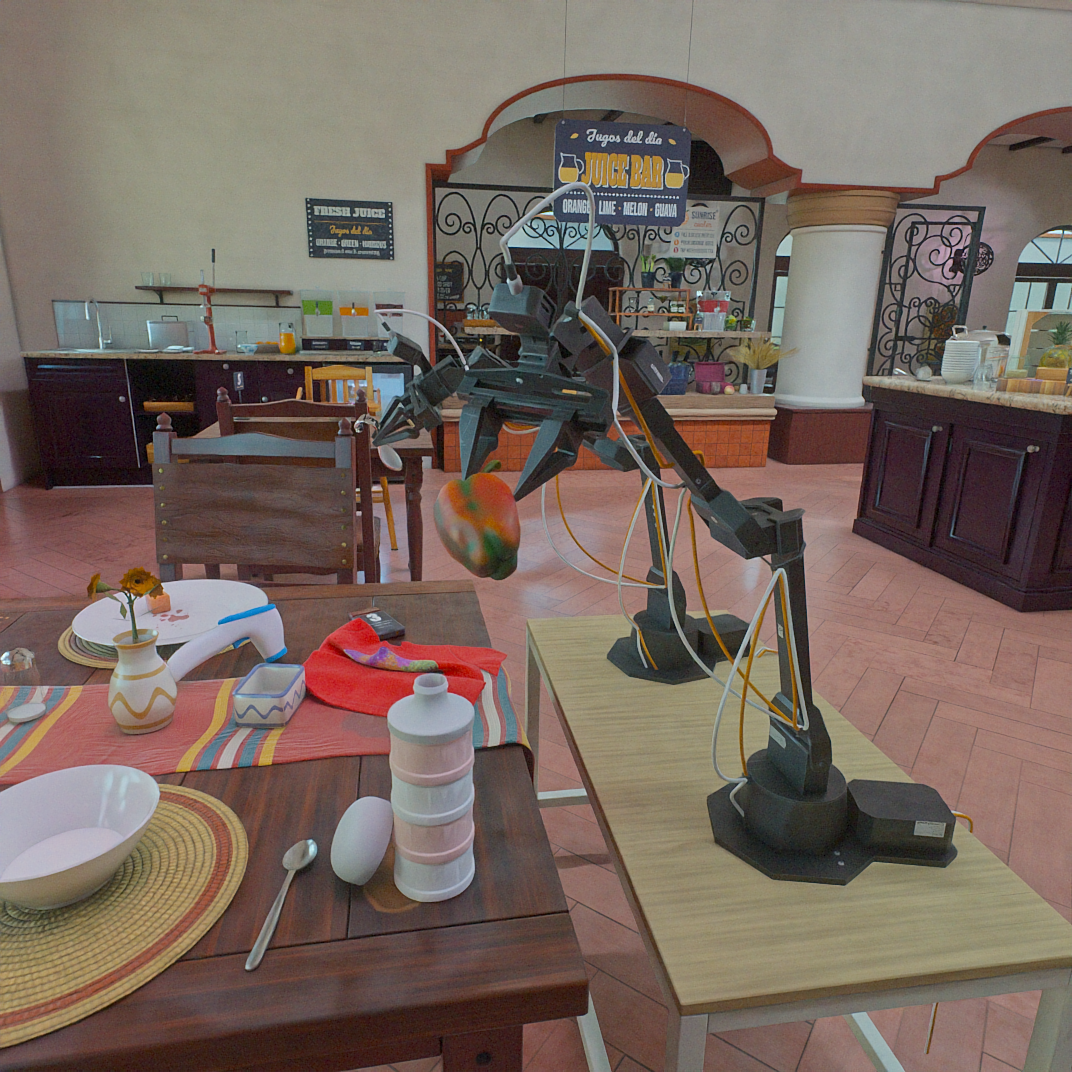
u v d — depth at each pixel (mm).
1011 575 3430
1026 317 3680
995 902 887
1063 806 2021
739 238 9132
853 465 6699
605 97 6104
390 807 658
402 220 5671
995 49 6094
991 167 9438
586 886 1697
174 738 869
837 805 939
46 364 5013
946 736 2345
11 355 5331
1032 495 3304
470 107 5543
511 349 8989
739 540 813
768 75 5845
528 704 1704
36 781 683
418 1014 545
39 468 5677
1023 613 3352
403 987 556
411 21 5331
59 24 4996
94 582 831
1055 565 3334
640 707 1305
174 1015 533
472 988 557
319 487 1715
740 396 6315
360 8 5258
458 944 595
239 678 1011
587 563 3907
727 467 6493
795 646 904
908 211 9407
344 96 5385
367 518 2534
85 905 623
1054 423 3157
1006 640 3063
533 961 580
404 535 4336
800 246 6601
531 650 1668
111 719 907
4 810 661
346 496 1710
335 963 576
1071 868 1794
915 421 4024
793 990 766
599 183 5461
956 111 6175
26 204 5235
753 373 6491
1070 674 2780
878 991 788
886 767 1147
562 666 1452
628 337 748
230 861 673
